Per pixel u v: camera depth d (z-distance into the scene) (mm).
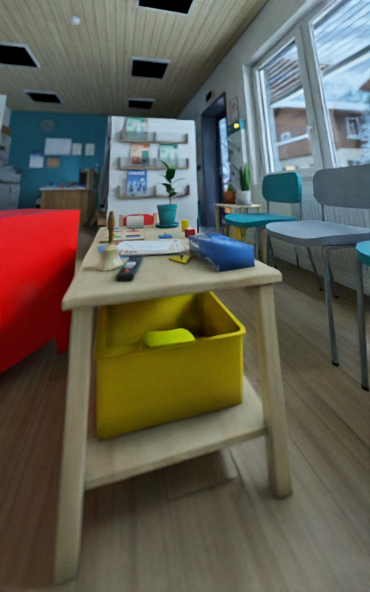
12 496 533
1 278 822
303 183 2013
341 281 1651
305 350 989
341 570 421
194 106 5197
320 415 707
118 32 3103
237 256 657
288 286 1629
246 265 659
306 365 906
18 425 695
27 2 2583
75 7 2667
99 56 3648
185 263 695
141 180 2529
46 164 5853
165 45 3403
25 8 2667
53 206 3825
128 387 566
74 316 505
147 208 2499
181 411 583
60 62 3797
